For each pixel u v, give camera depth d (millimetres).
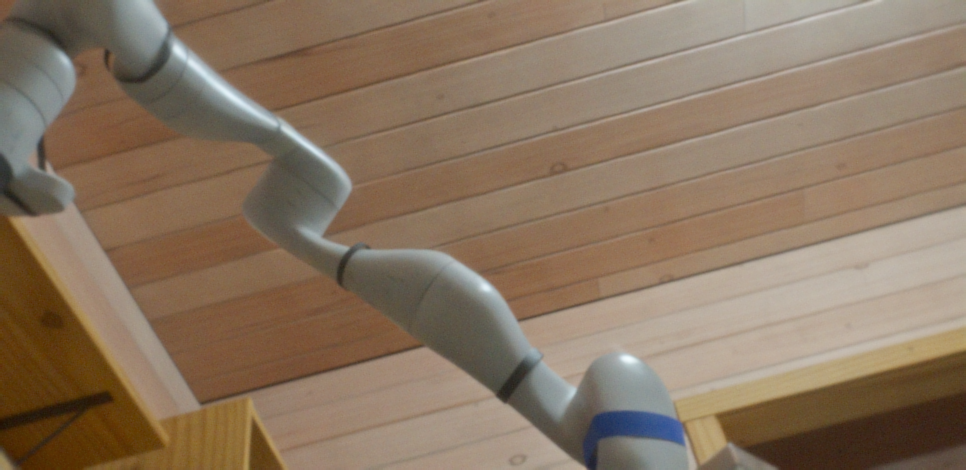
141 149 2140
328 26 2020
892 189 2523
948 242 2519
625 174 2370
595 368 962
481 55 2116
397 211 2344
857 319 2394
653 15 2109
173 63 892
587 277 2567
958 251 2482
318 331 2554
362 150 2222
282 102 2116
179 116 922
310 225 1054
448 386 2518
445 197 2338
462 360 997
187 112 921
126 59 850
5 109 748
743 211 2499
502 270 2510
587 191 2387
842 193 2507
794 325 2422
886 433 3818
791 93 2289
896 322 2362
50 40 842
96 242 2263
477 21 2060
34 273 1467
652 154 2344
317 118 2153
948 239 2519
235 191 2243
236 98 963
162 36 879
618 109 2249
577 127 2265
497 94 2179
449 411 2457
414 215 2359
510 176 2326
